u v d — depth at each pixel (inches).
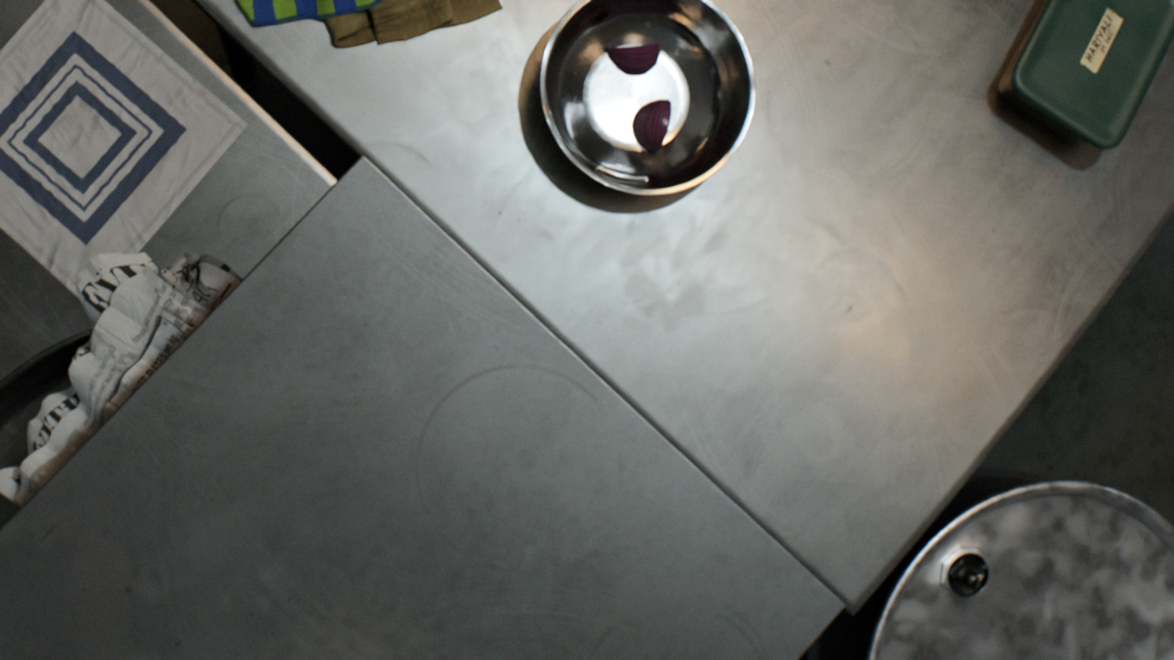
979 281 67.13
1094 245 67.42
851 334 66.71
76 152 70.01
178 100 70.50
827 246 67.53
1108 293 66.95
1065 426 99.90
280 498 38.93
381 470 39.07
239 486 38.99
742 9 69.73
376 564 38.58
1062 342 66.52
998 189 67.99
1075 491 71.31
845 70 69.15
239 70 92.51
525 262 67.45
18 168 69.87
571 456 39.13
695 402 66.15
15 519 38.80
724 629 38.17
